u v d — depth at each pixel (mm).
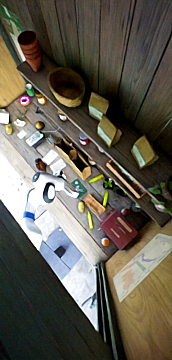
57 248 1904
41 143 1546
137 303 544
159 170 732
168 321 397
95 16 530
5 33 1227
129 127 800
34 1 717
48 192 848
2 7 994
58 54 871
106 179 1318
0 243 358
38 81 937
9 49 1325
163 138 687
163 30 406
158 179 723
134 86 610
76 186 1397
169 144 684
